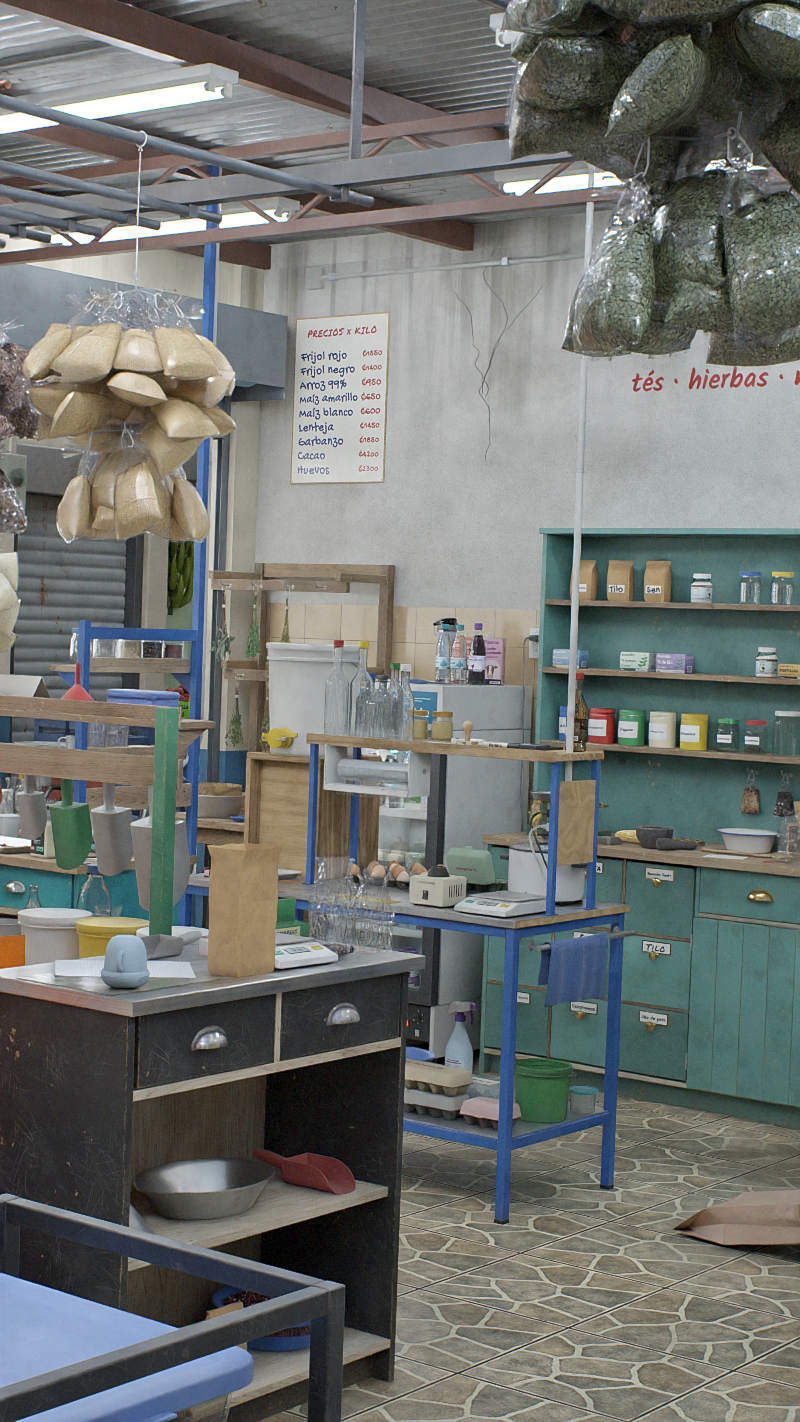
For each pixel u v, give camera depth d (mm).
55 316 8400
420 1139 7262
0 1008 4417
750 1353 5191
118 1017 4215
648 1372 5034
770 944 7607
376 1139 4921
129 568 12392
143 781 5037
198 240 7293
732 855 7883
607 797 8628
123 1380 1945
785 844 8157
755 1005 7644
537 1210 6419
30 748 5264
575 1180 6788
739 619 8267
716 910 7757
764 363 2273
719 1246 6102
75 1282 4294
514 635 8929
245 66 6307
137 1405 2007
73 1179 4294
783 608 7916
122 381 4011
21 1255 4387
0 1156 4421
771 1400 4872
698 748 8219
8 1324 2231
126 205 4986
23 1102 4379
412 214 6752
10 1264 2463
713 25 2059
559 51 2058
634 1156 7127
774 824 8185
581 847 6459
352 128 4592
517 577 8918
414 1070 6526
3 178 8416
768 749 8197
